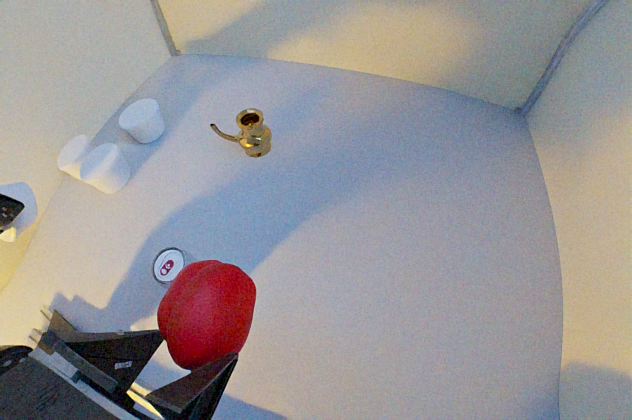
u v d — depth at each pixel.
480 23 0.516
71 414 0.063
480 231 0.477
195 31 0.761
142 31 0.677
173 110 0.676
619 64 0.303
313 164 0.565
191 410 0.108
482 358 0.358
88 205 0.515
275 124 0.633
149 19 0.681
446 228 0.482
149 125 0.564
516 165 0.568
